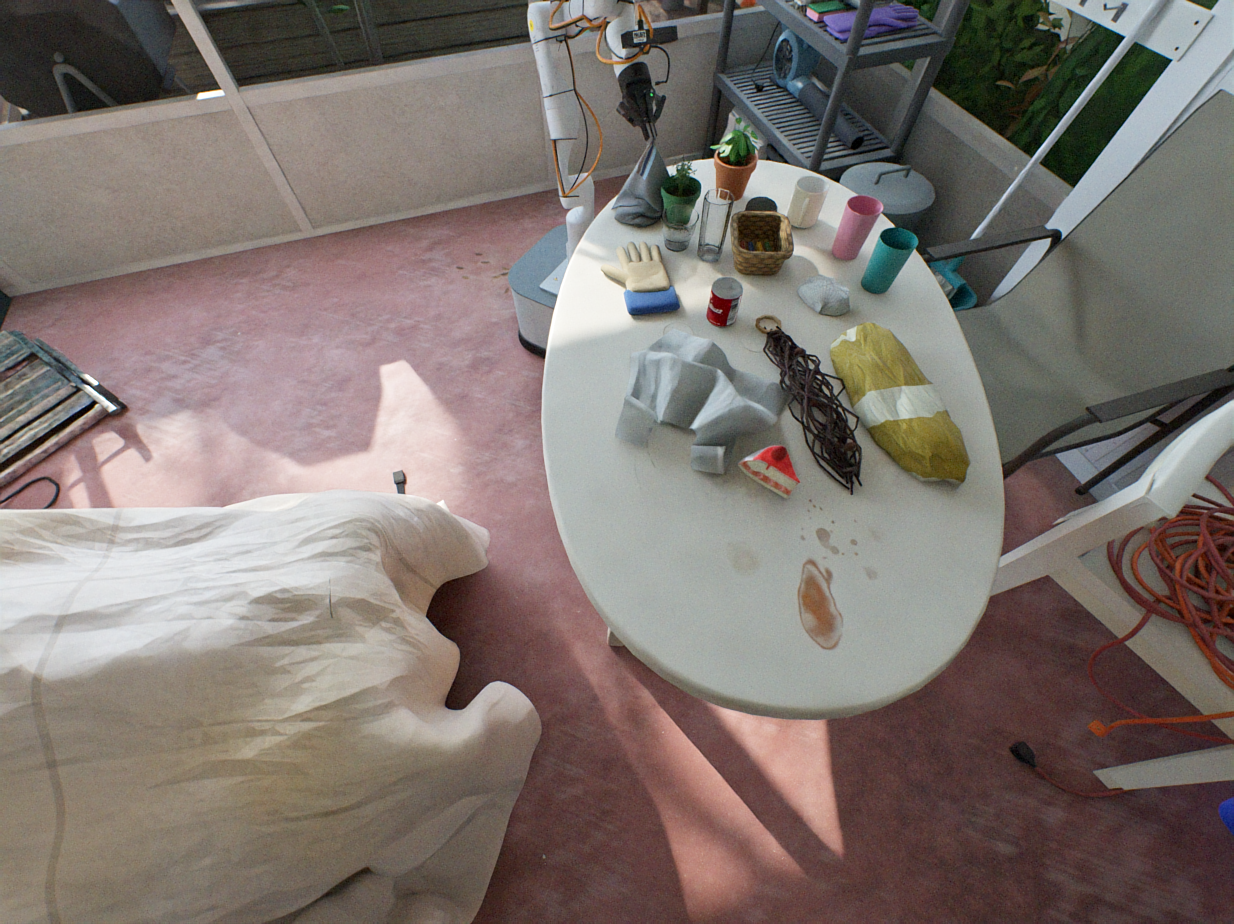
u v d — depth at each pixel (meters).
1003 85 2.059
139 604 0.834
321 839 0.814
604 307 1.220
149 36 2.068
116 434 1.946
